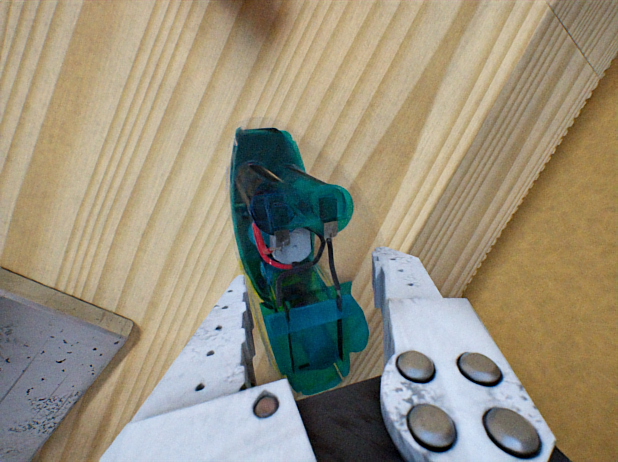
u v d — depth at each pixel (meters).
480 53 0.167
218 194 0.147
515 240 0.095
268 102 0.140
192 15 0.119
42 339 0.130
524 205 0.096
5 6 0.102
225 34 0.125
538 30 0.174
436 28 0.154
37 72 0.110
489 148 0.194
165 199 0.140
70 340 0.134
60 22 0.107
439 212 0.199
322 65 0.142
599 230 0.077
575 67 0.193
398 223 0.191
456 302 0.062
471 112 0.179
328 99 0.148
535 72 0.184
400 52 0.152
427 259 0.211
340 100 0.151
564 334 0.076
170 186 0.139
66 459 0.173
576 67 0.193
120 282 0.147
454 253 0.218
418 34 0.152
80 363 0.139
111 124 0.123
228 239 0.158
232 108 0.136
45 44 0.108
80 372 0.141
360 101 0.154
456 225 0.209
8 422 0.138
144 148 0.130
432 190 0.191
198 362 0.066
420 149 0.177
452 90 0.169
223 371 0.063
